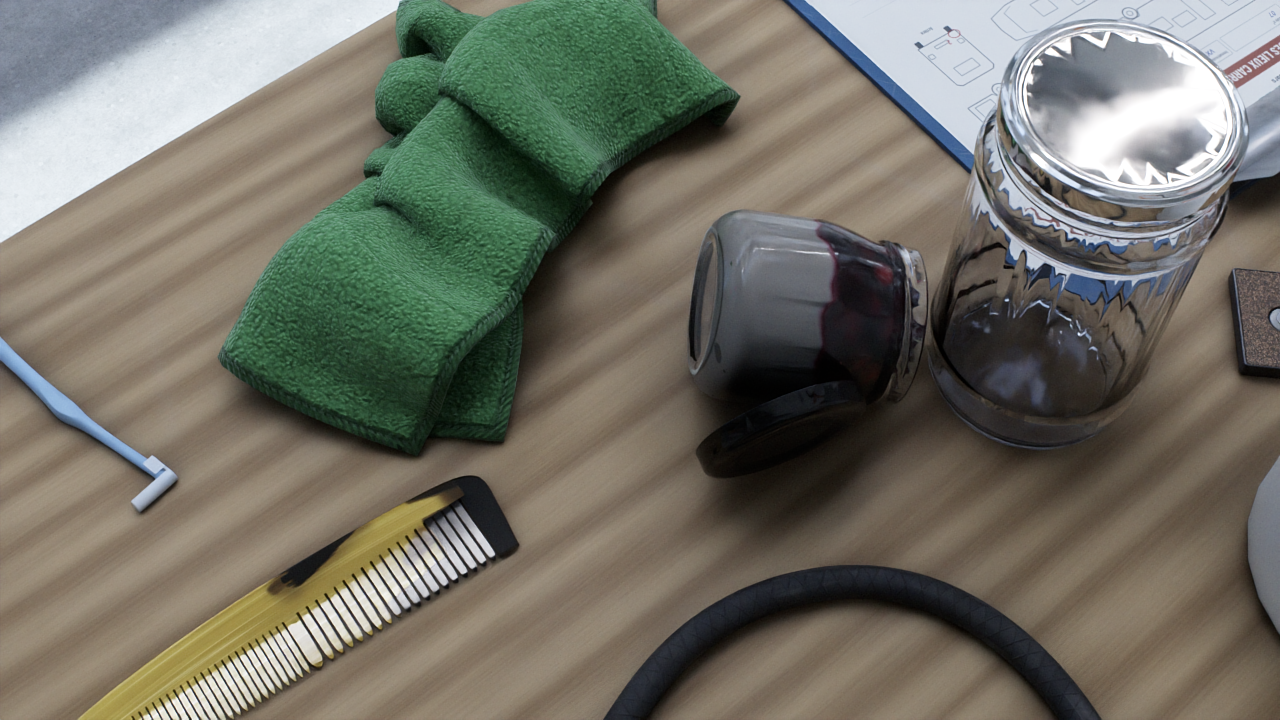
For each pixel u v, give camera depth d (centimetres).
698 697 59.0
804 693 59.1
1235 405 66.4
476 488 63.3
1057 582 61.8
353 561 61.4
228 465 64.1
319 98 75.1
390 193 65.8
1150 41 55.5
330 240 63.7
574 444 64.9
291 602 60.4
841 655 60.0
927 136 74.3
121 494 63.3
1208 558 62.4
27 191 187.2
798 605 60.6
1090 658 60.0
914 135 74.4
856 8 78.4
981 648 60.2
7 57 199.3
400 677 59.2
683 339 67.8
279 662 59.5
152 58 199.3
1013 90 53.9
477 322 62.6
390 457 64.5
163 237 70.5
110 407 65.6
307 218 71.2
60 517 62.7
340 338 63.3
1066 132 53.0
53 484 63.5
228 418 65.4
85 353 67.0
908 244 70.8
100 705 57.9
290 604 60.3
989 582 61.7
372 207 68.7
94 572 61.4
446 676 59.3
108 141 191.7
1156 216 51.9
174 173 72.5
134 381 66.3
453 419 64.8
